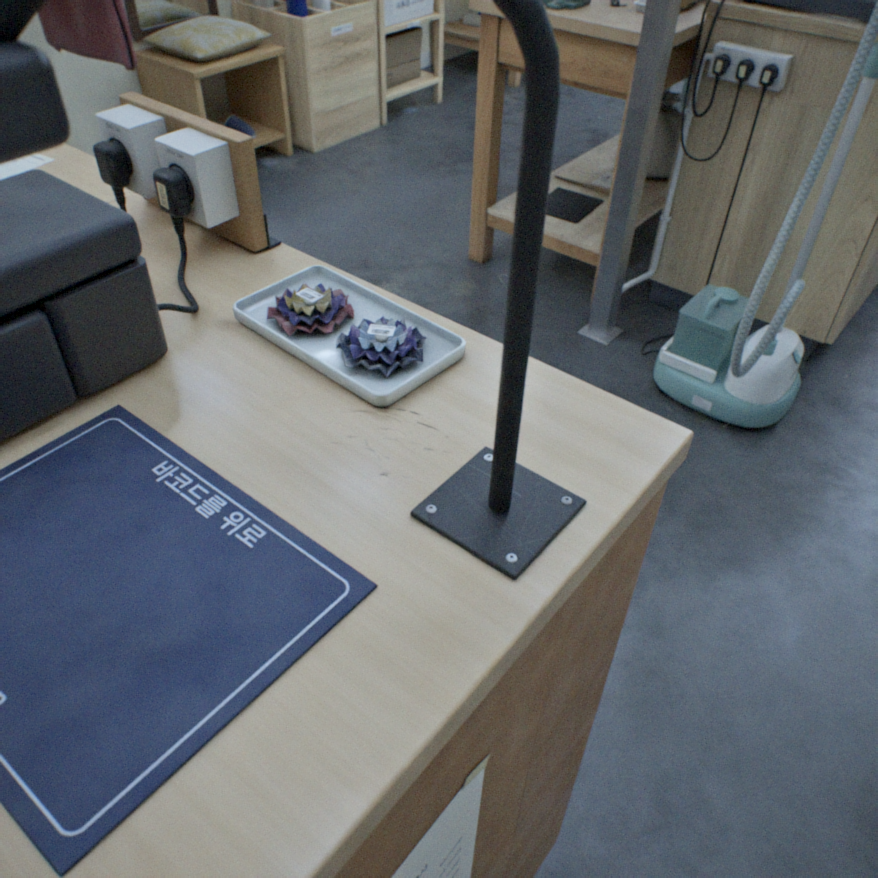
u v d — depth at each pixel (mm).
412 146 3389
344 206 2930
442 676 445
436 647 459
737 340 1639
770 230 2079
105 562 498
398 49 3528
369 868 459
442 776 497
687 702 1420
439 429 607
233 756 407
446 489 551
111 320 603
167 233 841
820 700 1428
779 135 1943
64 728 413
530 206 385
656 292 2424
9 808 382
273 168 3181
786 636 1531
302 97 3177
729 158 2051
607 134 3544
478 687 445
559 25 1993
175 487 549
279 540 515
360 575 494
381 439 597
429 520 528
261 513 532
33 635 456
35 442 586
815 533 1737
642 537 670
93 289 579
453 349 682
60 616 466
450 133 3513
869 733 1382
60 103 314
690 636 1526
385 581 495
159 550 506
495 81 2234
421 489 557
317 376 655
